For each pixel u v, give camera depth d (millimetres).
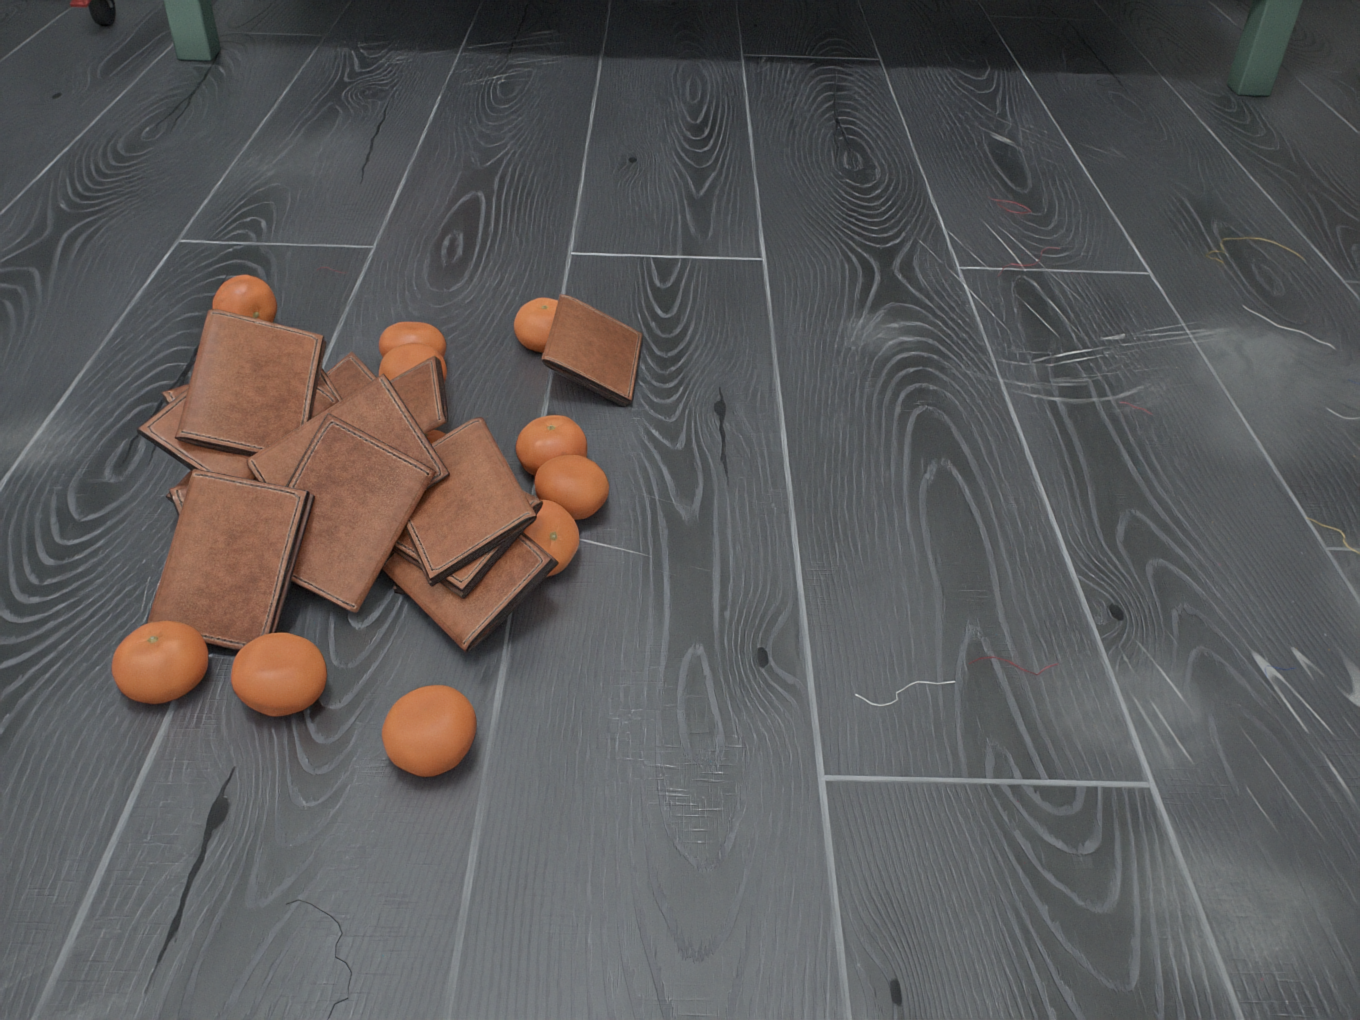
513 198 1274
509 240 1198
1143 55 1710
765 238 1220
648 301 1111
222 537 754
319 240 1184
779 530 860
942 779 691
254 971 585
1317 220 1298
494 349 1037
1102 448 952
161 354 1013
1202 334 1097
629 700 729
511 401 976
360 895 619
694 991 584
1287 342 1092
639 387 998
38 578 796
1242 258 1221
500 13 1761
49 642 751
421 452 786
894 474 916
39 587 789
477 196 1274
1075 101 1556
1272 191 1354
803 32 1739
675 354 1041
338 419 774
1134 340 1085
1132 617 801
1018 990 591
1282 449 959
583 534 849
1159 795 687
